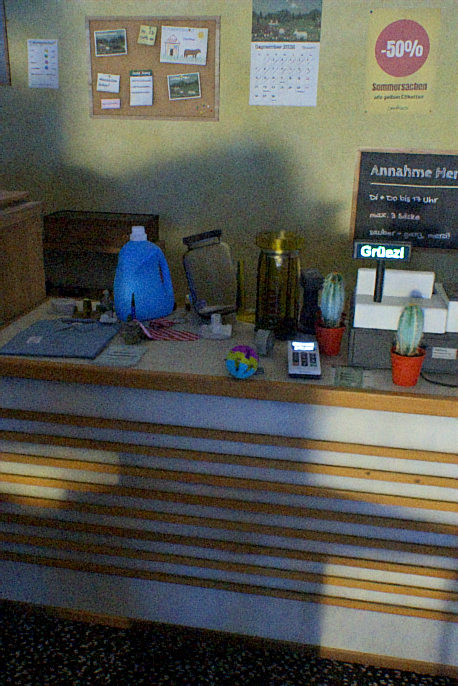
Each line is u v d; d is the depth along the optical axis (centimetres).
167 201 326.3
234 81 302.8
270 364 181.4
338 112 299.3
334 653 200.6
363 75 292.6
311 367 172.2
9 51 316.0
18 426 189.2
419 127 295.5
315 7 286.6
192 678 193.8
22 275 219.0
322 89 297.4
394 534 179.3
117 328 204.9
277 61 296.2
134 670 196.1
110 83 311.3
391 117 296.2
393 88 292.0
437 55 284.3
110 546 197.0
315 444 173.4
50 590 207.0
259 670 197.1
